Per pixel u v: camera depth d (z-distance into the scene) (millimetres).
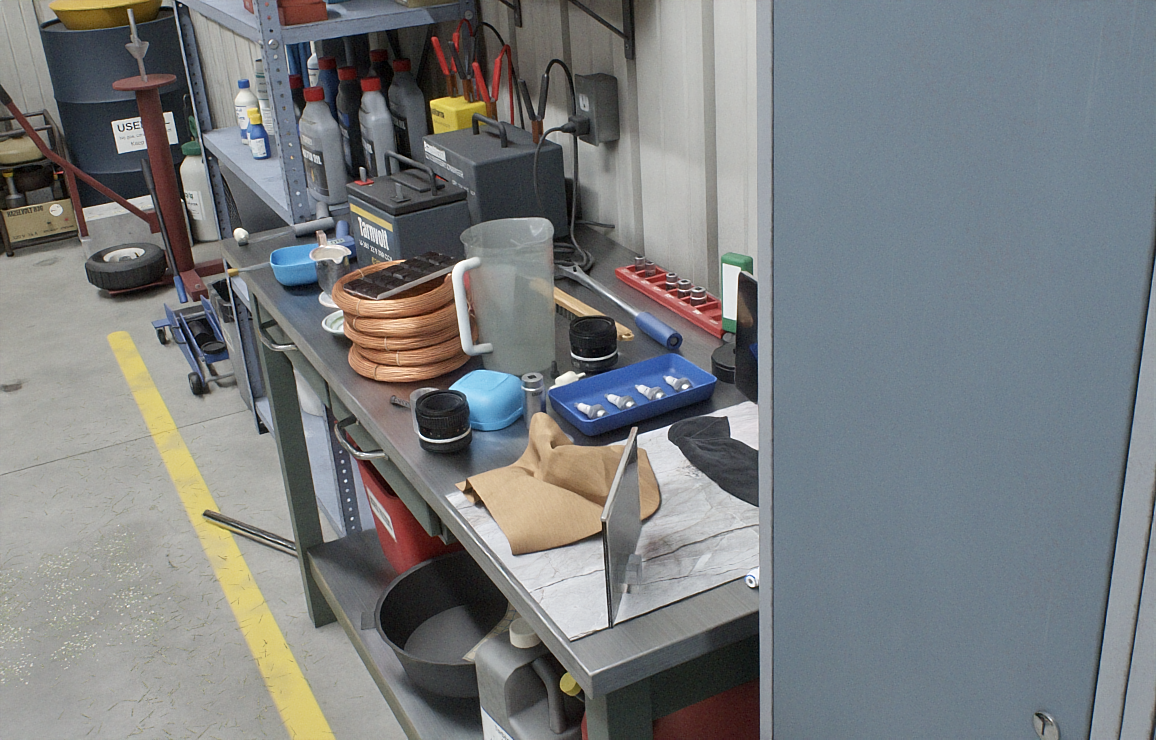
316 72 3148
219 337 3889
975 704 878
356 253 2123
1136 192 648
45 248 5190
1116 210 663
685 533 1323
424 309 1682
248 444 3454
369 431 1648
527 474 1384
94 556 2980
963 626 868
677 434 1516
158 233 4987
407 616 2280
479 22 2311
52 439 3565
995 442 792
